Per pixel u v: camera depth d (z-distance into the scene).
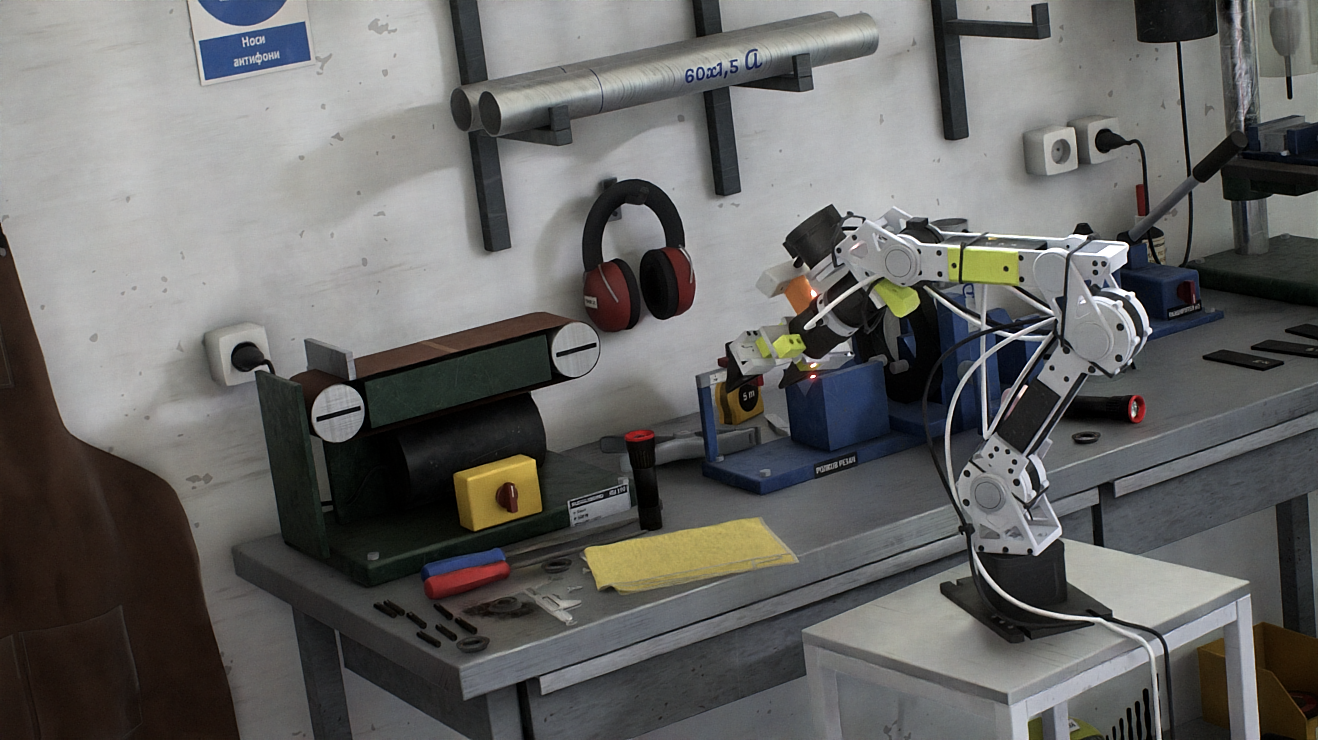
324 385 3.109
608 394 3.609
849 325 2.926
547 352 3.256
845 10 3.733
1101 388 3.530
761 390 3.750
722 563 2.993
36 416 3.118
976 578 2.837
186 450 3.280
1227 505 3.426
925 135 3.844
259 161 3.277
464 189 3.441
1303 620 4.294
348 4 3.312
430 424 3.231
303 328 3.343
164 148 3.206
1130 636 2.791
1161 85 4.084
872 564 3.085
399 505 3.247
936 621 2.917
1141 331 2.771
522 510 3.177
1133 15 4.031
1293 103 4.247
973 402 3.339
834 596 3.091
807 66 3.420
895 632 2.900
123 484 3.227
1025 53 3.925
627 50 3.546
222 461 3.309
